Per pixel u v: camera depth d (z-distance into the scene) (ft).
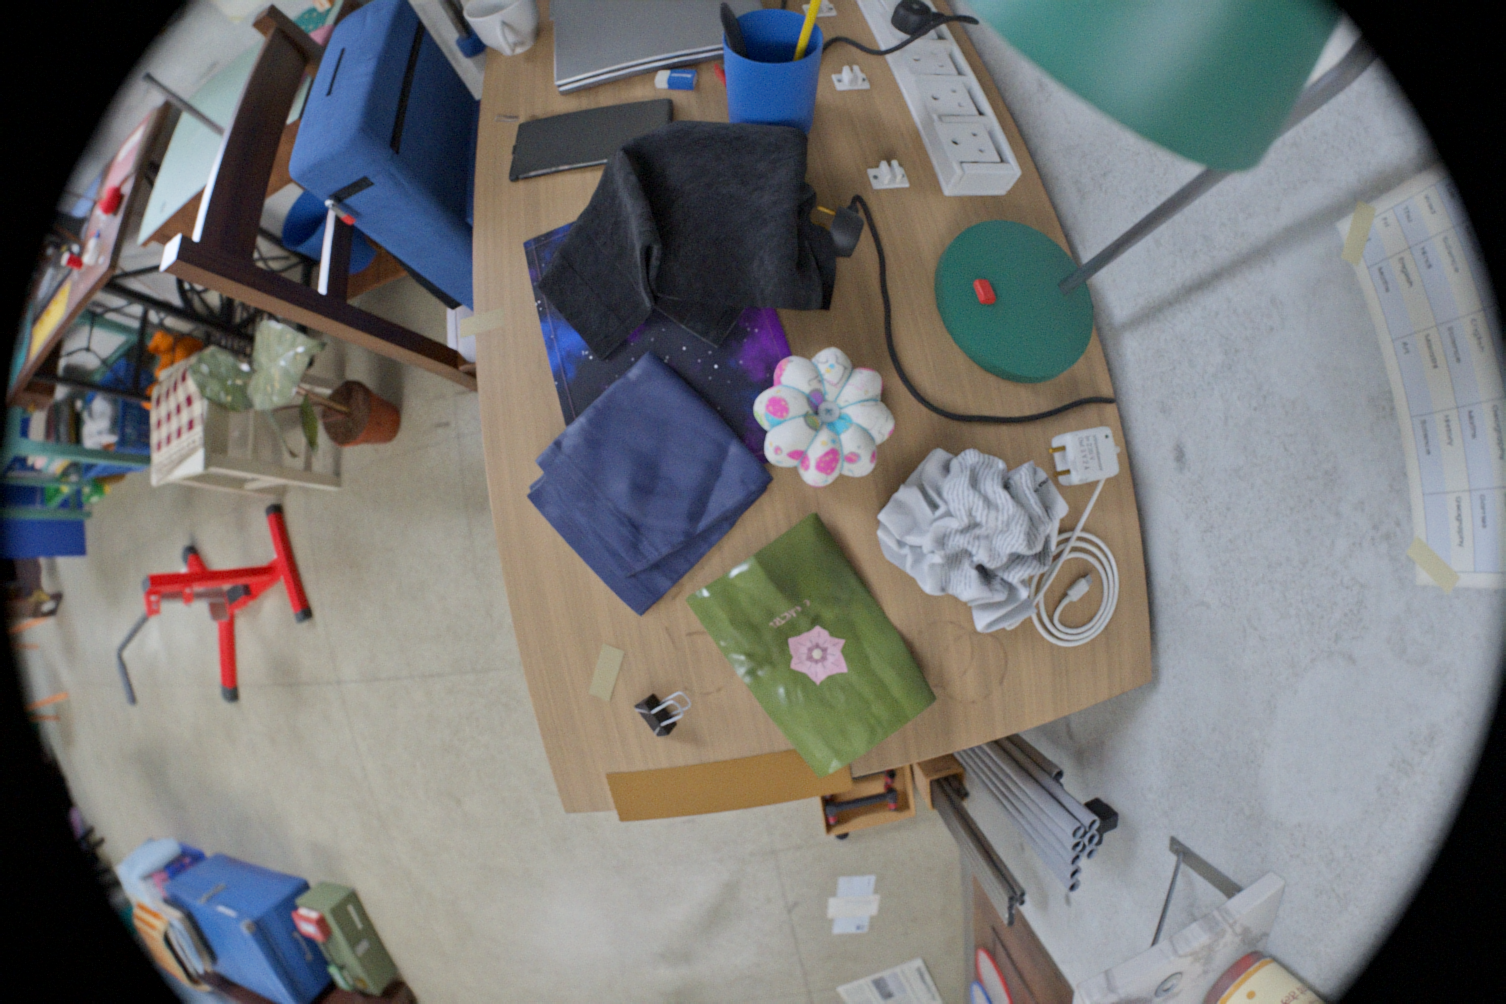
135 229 2.045
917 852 3.568
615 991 3.501
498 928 3.527
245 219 1.003
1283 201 0.562
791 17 0.948
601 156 1.220
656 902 3.551
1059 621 1.202
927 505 1.127
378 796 3.576
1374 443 0.503
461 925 3.523
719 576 1.207
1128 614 1.201
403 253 1.495
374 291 3.751
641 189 1.046
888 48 1.143
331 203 1.075
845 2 1.279
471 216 1.569
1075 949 1.621
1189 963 0.616
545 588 1.206
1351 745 0.538
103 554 3.654
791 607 1.156
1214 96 0.232
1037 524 1.034
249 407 2.299
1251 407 0.804
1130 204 0.998
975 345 1.167
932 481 1.177
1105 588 1.194
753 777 1.186
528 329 1.231
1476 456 0.288
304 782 3.572
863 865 3.565
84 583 3.635
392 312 3.741
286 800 3.559
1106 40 0.244
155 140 1.331
